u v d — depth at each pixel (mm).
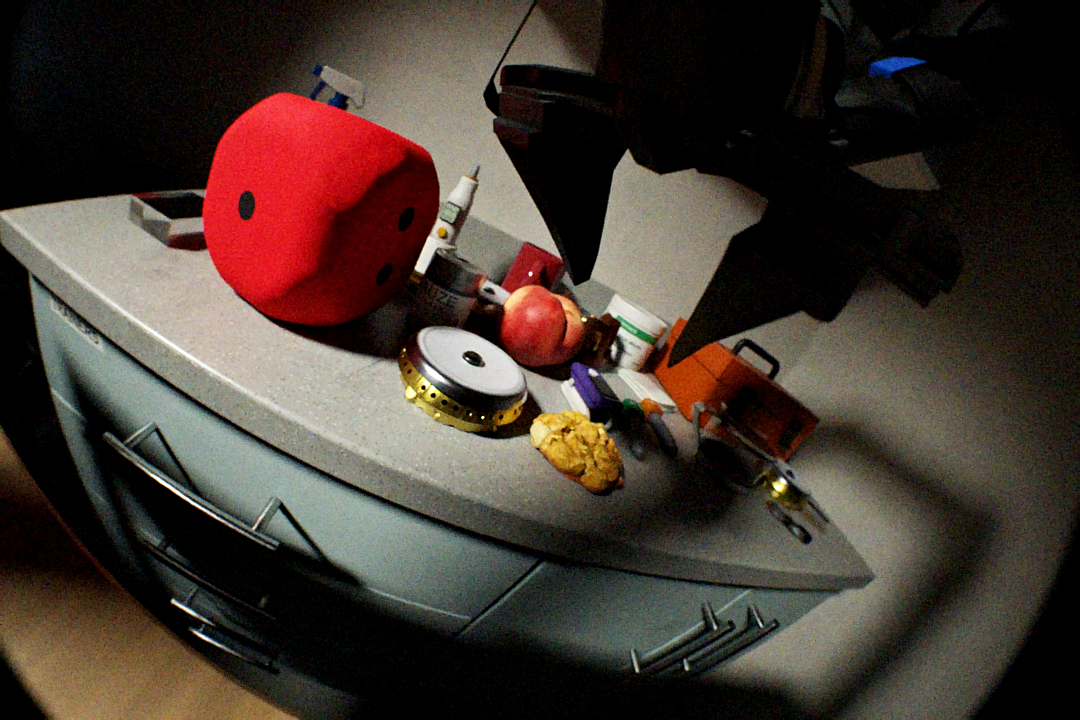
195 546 264
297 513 222
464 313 305
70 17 302
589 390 310
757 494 354
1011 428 212
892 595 290
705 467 346
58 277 125
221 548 257
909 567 289
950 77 83
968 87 82
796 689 332
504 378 247
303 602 288
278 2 417
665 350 601
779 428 470
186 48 427
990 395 259
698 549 215
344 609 285
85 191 520
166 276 184
